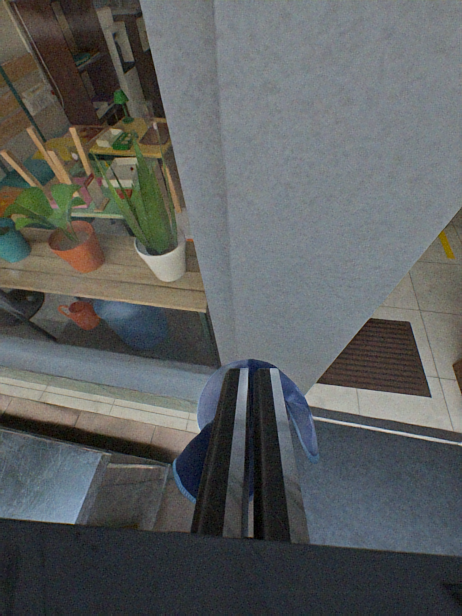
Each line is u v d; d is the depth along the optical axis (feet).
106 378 3.045
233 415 0.223
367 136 0.488
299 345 1.301
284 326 1.164
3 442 1.604
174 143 0.636
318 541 3.101
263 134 0.518
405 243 0.674
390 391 4.016
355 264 0.769
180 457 0.458
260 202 0.650
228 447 0.188
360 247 0.712
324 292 0.907
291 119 0.487
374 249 0.709
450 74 0.399
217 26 0.402
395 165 0.522
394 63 0.400
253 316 1.139
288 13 0.377
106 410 4.123
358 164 0.533
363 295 0.882
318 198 0.612
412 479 3.385
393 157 0.510
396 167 0.524
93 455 1.535
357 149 0.510
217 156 0.644
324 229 0.684
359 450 3.603
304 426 0.401
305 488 3.398
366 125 0.474
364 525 3.155
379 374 4.170
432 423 3.750
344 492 3.350
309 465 3.538
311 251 0.757
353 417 3.847
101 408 4.146
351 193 0.587
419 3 0.348
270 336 1.275
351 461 3.536
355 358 4.347
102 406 4.162
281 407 0.231
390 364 4.251
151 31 0.472
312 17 0.376
